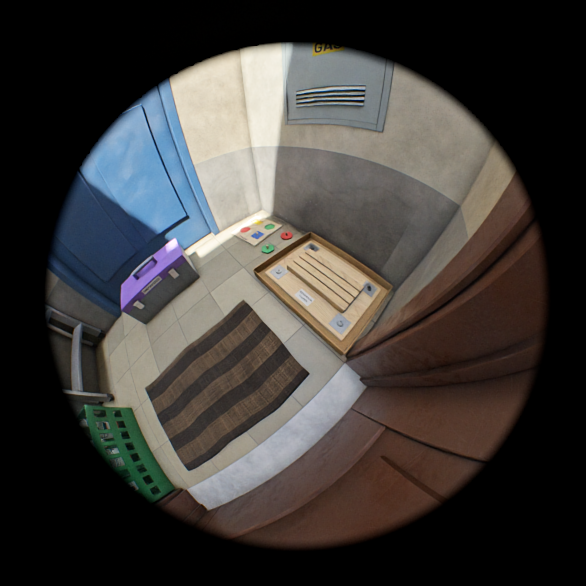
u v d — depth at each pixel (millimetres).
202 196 605
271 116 371
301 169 522
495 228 52
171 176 445
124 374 384
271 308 574
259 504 146
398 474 83
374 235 512
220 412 372
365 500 73
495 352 67
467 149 107
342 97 197
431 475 52
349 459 174
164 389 384
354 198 466
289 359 469
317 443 320
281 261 666
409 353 190
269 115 370
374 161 317
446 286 115
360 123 243
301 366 453
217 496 194
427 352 157
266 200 855
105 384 326
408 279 460
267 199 841
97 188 185
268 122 404
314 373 452
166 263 497
